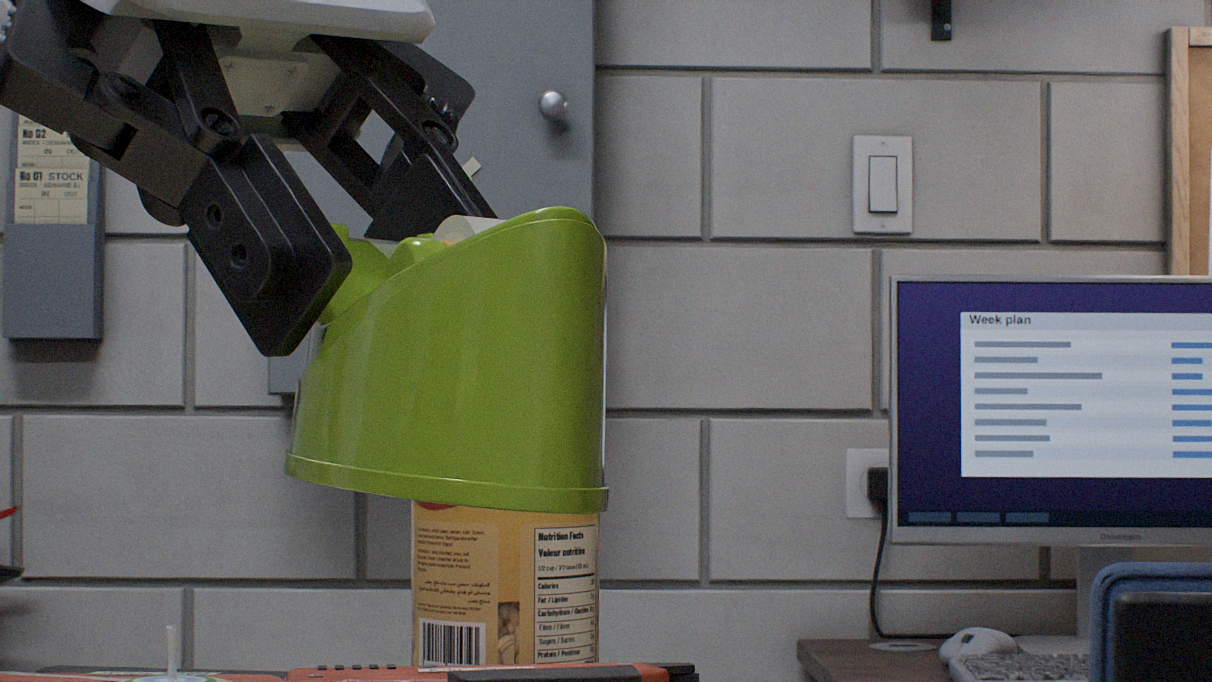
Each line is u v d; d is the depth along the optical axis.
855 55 2.580
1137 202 2.588
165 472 2.545
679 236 2.570
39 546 2.539
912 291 2.395
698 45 2.574
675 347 2.568
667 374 2.567
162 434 2.546
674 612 2.563
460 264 0.429
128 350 2.546
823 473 2.571
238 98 0.530
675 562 2.564
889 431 2.388
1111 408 2.377
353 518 2.551
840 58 2.579
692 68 2.577
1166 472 2.369
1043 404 2.380
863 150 2.572
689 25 2.574
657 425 2.566
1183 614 1.674
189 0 0.489
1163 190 2.590
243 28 0.515
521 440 0.419
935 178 2.581
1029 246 2.590
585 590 0.836
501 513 0.819
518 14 2.438
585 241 0.425
